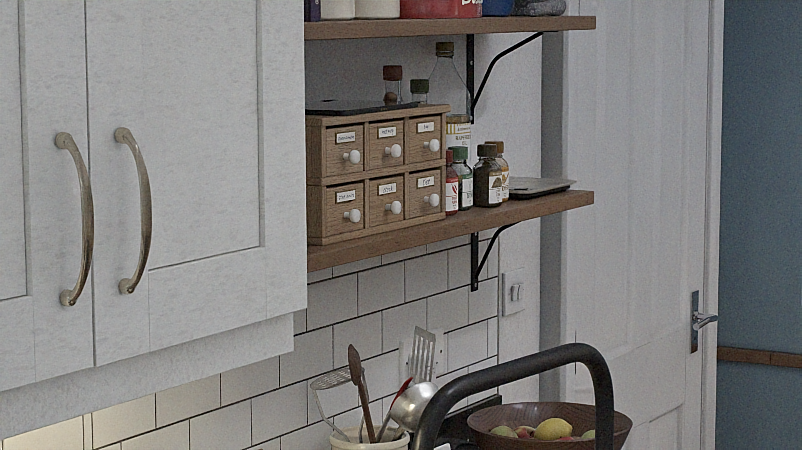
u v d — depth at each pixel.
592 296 3.676
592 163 3.633
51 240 1.762
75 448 2.349
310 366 2.830
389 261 3.022
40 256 1.749
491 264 3.348
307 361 2.821
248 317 2.063
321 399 2.864
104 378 1.880
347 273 2.911
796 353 4.323
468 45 3.227
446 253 3.194
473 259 3.275
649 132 3.883
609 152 3.713
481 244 3.308
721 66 4.194
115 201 1.843
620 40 3.725
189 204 1.964
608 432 2.661
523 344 3.510
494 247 3.354
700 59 4.117
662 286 4.015
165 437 2.516
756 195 4.330
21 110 1.724
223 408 2.634
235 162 2.034
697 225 4.169
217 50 1.991
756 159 4.319
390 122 2.656
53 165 1.757
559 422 3.170
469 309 3.283
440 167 2.800
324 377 2.795
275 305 2.110
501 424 3.285
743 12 4.294
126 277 1.866
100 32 1.805
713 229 4.223
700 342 4.236
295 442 2.807
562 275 3.530
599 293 3.722
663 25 3.922
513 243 3.444
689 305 4.158
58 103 1.758
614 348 3.822
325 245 2.521
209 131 1.988
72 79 1.773
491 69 3.219
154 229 1.914
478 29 2.804
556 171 3.541
